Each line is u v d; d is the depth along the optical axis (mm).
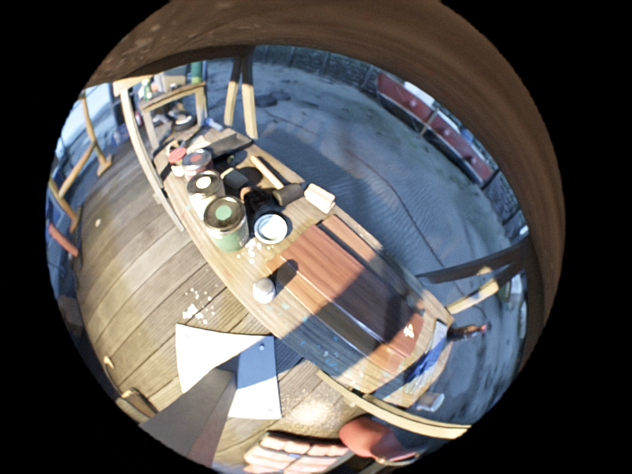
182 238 647
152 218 638
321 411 368
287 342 336
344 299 388
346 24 55
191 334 439
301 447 176
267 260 441
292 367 495
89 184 483
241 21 60
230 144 670
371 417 342
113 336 219
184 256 609
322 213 574
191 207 461
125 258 473
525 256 121
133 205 625
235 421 257
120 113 709
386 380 299
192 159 415
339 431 280
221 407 175
